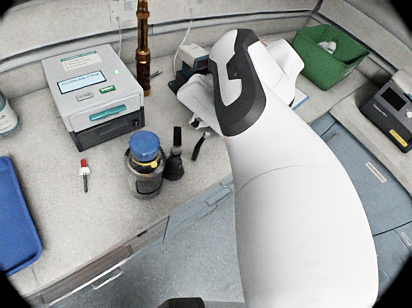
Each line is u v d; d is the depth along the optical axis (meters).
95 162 0.543
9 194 0.443
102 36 0.661
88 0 0.519
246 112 0.198
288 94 0.353
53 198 0.468
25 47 0.502
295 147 0.172
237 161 0.204
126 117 0.554
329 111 0.941
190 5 0.722
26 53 0.544
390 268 0.944
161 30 0.783
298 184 0.144
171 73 0.816
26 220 0.422
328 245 0.111
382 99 0.840
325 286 0.098
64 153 0.539
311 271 0.105
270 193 0.150
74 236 0.433
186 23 0.826
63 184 0.492
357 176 0.965
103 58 0.553
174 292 1.121
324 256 0.108
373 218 0.964
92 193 0.496
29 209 0.440
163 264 1.197
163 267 1.188
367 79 1.180
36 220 0.431
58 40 0.551
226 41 0.318
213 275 1.213
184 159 0.603
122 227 0.466
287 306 0.102
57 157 0.528
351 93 1.027
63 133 0.572
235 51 0.285
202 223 1.384
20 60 0.546
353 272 0.100
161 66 0.829
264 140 0.187
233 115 0.209
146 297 1.079
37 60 0.579
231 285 1.197
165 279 1.152
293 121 0.192
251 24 1.049
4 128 0.495
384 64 1.092
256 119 0.195
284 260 0.115
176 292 1.123
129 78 0.526
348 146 0.949
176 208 0.530
